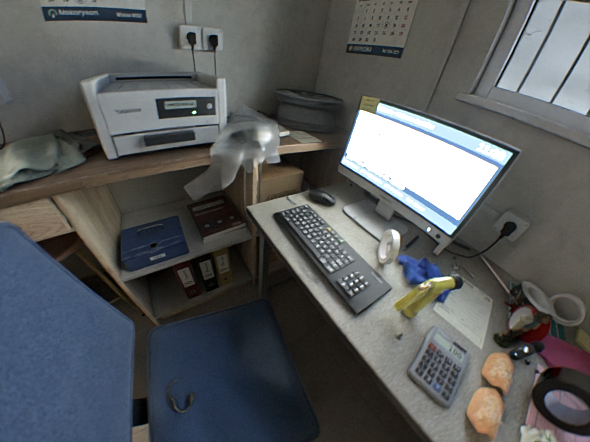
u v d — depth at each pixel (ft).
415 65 2.222
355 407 2.624
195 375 1.619
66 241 1.975
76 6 1.432
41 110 1.767
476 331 1.377
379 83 2.712
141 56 2.079
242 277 3.870
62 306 0.878
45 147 1.475
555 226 1.536
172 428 1.272
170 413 1.353
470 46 1.688
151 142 1.590
